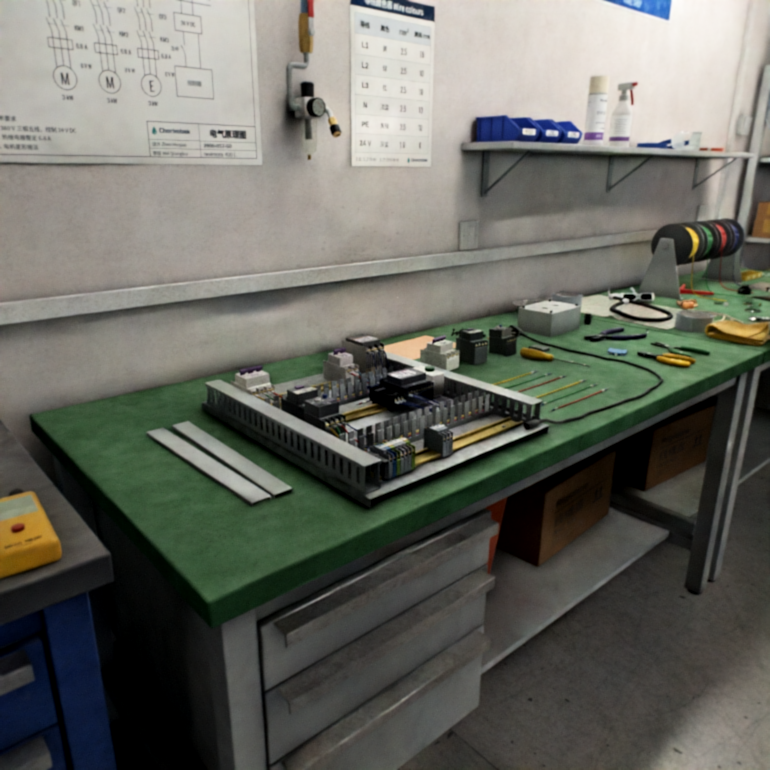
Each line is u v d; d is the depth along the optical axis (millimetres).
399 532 948
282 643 885
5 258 1246
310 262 1714
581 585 1798
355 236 1792
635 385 1518
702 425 2474
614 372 1616
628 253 2789
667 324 2115
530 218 2284
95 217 1335
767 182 3600
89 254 1345
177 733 1320
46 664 753
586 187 2464
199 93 1412
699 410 2438
